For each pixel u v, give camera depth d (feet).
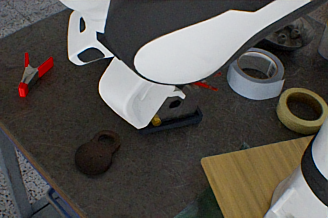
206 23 0.886
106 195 2.265
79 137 2.514
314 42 3.348
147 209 2.228
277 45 3.084
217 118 2.702
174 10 0.875
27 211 4.258
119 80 1.604
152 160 2.445
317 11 8.798
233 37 0.923
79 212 2.246
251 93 2.810
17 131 2.504
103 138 2.524
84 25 1.527
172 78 1.025
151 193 2.297
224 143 2.570
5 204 5.195
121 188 2.303
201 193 2.315
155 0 0.885
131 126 2.603
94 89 2.789
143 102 1.676
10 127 2.520
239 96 2.852
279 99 2.750
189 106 2.547
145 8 0.894
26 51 2.992
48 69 2.867
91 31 1.488
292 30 3.259
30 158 2.452
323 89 2.974
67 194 2.248
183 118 2.630
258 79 2.761
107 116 2.641
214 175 2.351
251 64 3.029
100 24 1.353
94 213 2.186
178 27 0.889
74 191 2.265
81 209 2.195
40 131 2.519
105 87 1.634
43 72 2.827
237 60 2.871
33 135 2.494
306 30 3.293
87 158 2.365
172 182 2.355
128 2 0.921
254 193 2.288
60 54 2.996
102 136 2.511
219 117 2.709
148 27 0.906
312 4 0.849
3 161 3.555
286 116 2.658
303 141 2.566
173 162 2.447
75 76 2.857
